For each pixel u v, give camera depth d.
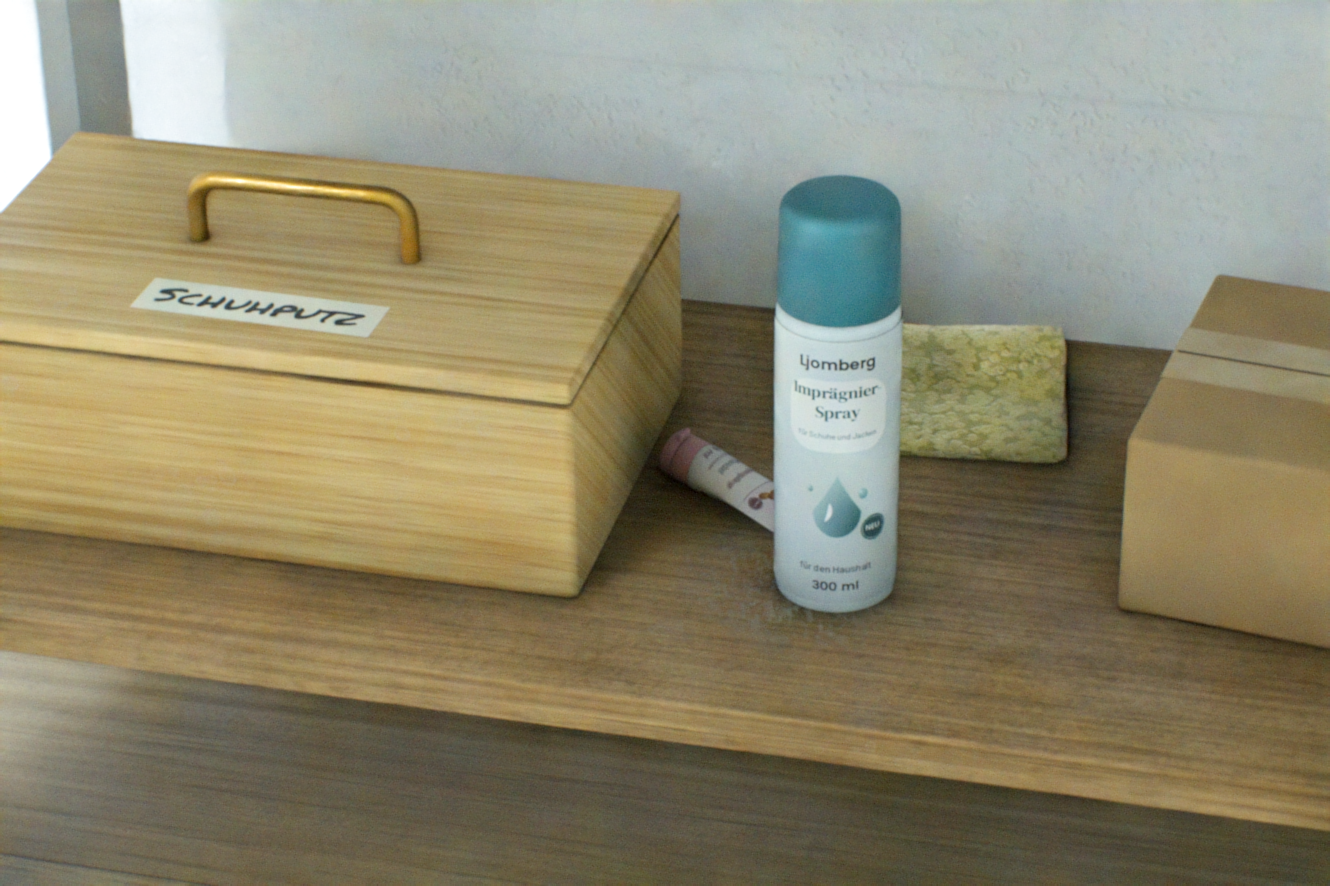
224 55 1.737
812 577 1.447
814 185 1.393
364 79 1.723
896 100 1.655
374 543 1.478
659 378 1.572
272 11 1.717
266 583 1.482
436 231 1.538
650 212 1.552
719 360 1.650
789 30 1.651
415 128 1.730
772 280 1.722
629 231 1.535
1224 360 1.466
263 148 1.758
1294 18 1.584
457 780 1.737
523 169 1.726
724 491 1.522
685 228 1.720
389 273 1.503
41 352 1.472
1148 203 1.649
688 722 1.401
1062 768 1.365
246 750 1.762
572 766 1.746
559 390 1.415
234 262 1.515
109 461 1.492
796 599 1.458
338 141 1.745
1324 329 1.489
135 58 1.751
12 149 1.723
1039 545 1.499
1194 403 1.435
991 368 1.599
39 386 1.481
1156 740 1.370
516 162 1.725
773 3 1.646
